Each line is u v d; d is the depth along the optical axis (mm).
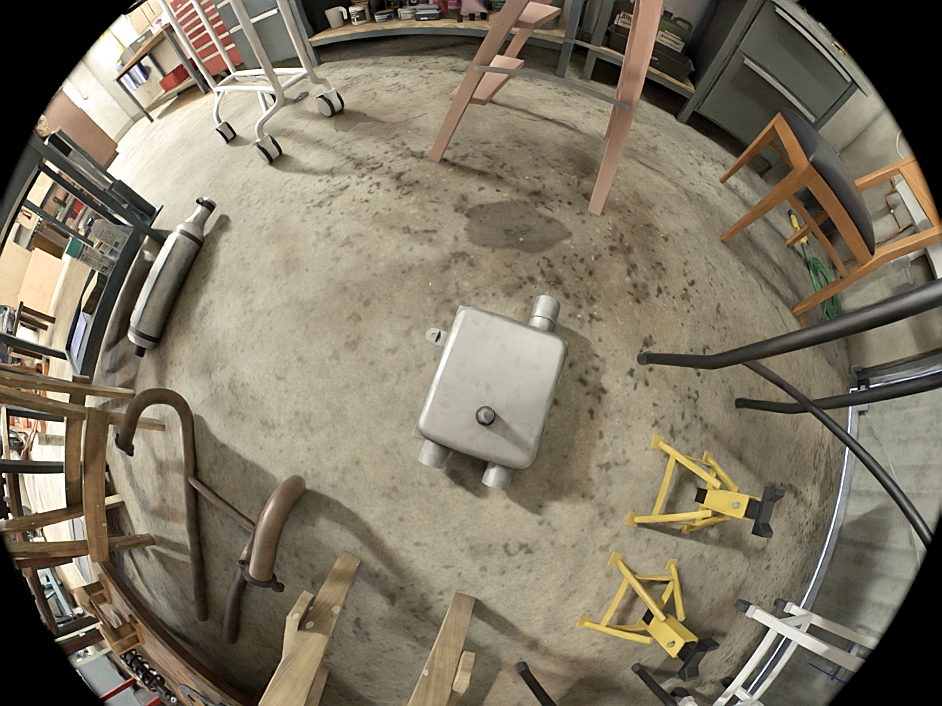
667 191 679
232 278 620
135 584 411
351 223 641
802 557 440
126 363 576
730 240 654
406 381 569
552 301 521
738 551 478
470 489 532
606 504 522
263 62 336
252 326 593
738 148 791
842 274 343
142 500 492
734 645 395
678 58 580
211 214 673
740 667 356
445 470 538
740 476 521
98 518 269
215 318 599
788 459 521
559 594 485
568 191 661
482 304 598
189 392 561
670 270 622
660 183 684
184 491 472
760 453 530
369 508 522
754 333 594
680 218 659
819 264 659
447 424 461
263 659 416
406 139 702
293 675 160
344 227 639
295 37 331
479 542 511
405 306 598
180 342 587
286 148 719
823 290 447
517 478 535
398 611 477
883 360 353
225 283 617
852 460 446
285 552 496
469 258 619
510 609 480
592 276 613
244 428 548
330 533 510
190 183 724
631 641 445
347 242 630
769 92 347
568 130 719
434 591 489
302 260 623
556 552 505
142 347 523
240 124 791
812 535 454
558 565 499
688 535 500
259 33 556
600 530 512
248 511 511
